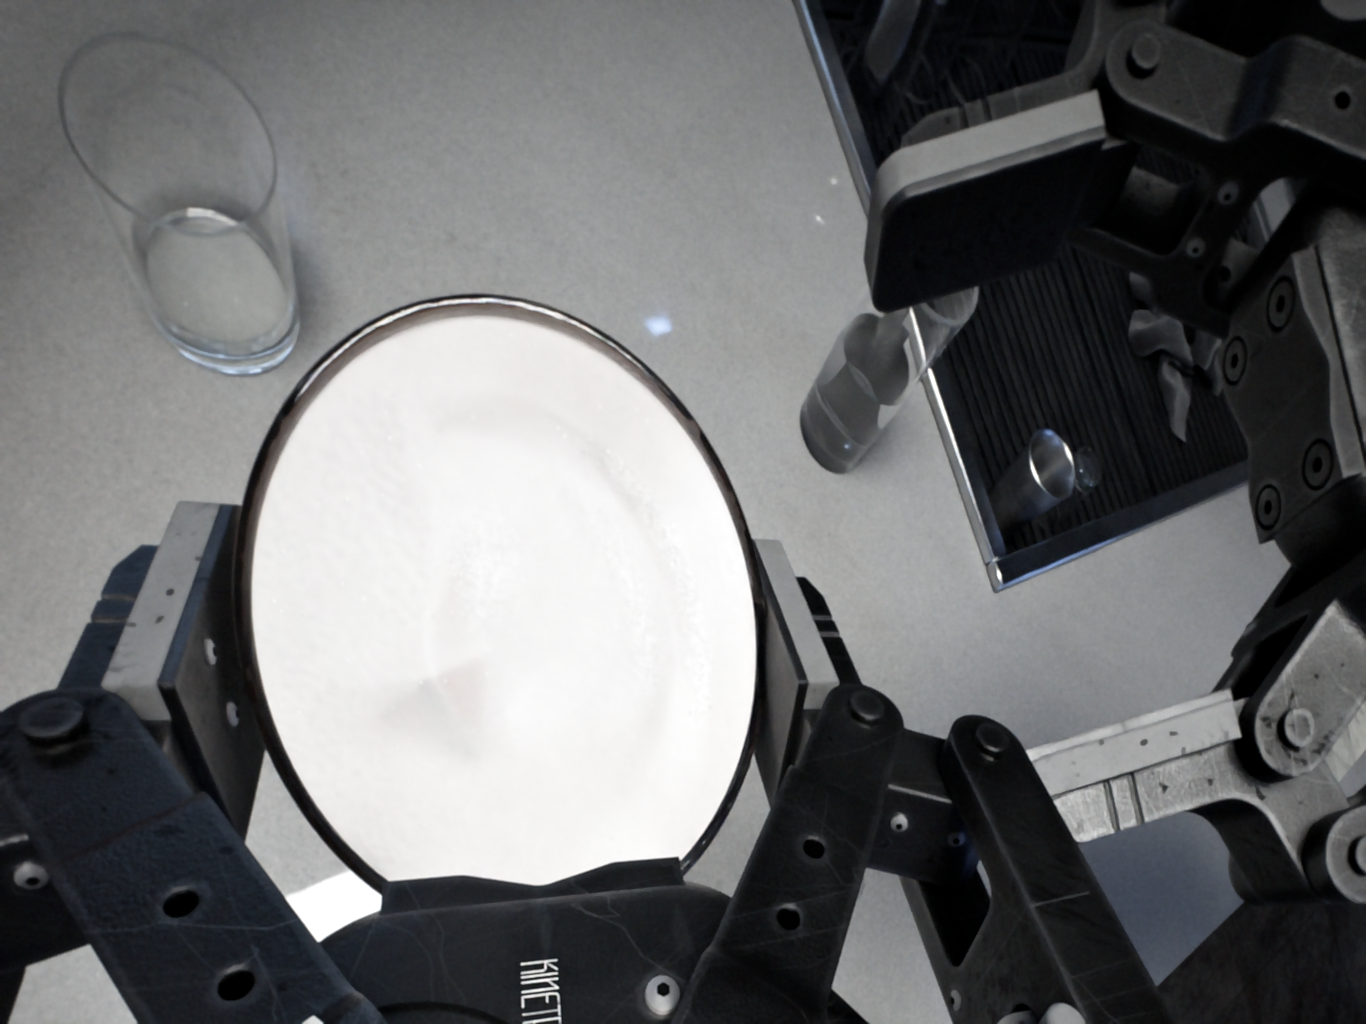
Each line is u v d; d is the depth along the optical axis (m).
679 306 0.553
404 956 0.067
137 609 0.085
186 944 0.057
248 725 0.100
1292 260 0.114
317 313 0.438
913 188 0.114
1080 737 0.111
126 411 0.389
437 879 0.074
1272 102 0.109
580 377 0.101
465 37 0.503
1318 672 0.110
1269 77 0.110
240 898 0.060
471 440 0.098
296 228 0.438
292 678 0.097
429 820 0.106
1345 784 0.901
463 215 0.486
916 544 0.631
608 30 0.556
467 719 0.103
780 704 0.112
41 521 0.367
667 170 0.564
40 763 0.069
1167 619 0.780
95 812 0.067
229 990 0.057
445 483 0.097
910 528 0.631
